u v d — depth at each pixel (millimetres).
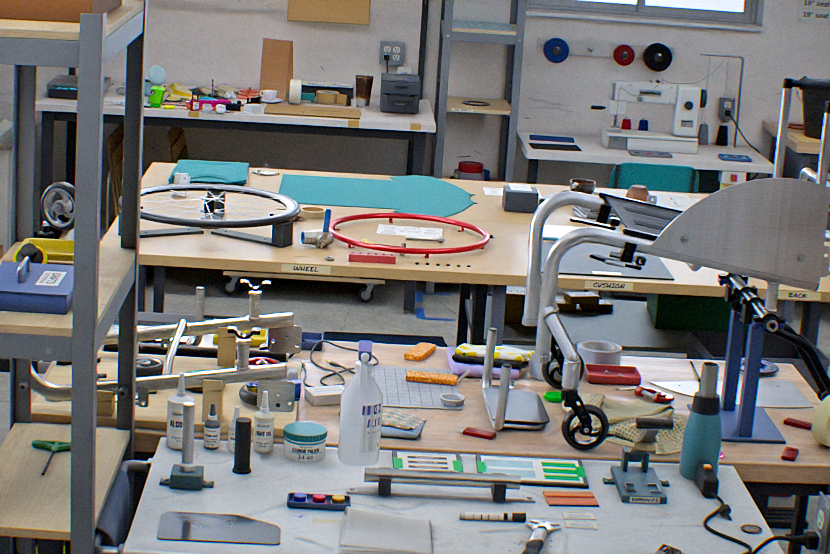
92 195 2804
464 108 8161
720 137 8499
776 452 3645
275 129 7772
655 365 4243
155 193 5716
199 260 5225
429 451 3560
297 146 8599
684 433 3462
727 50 8513
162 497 3199
